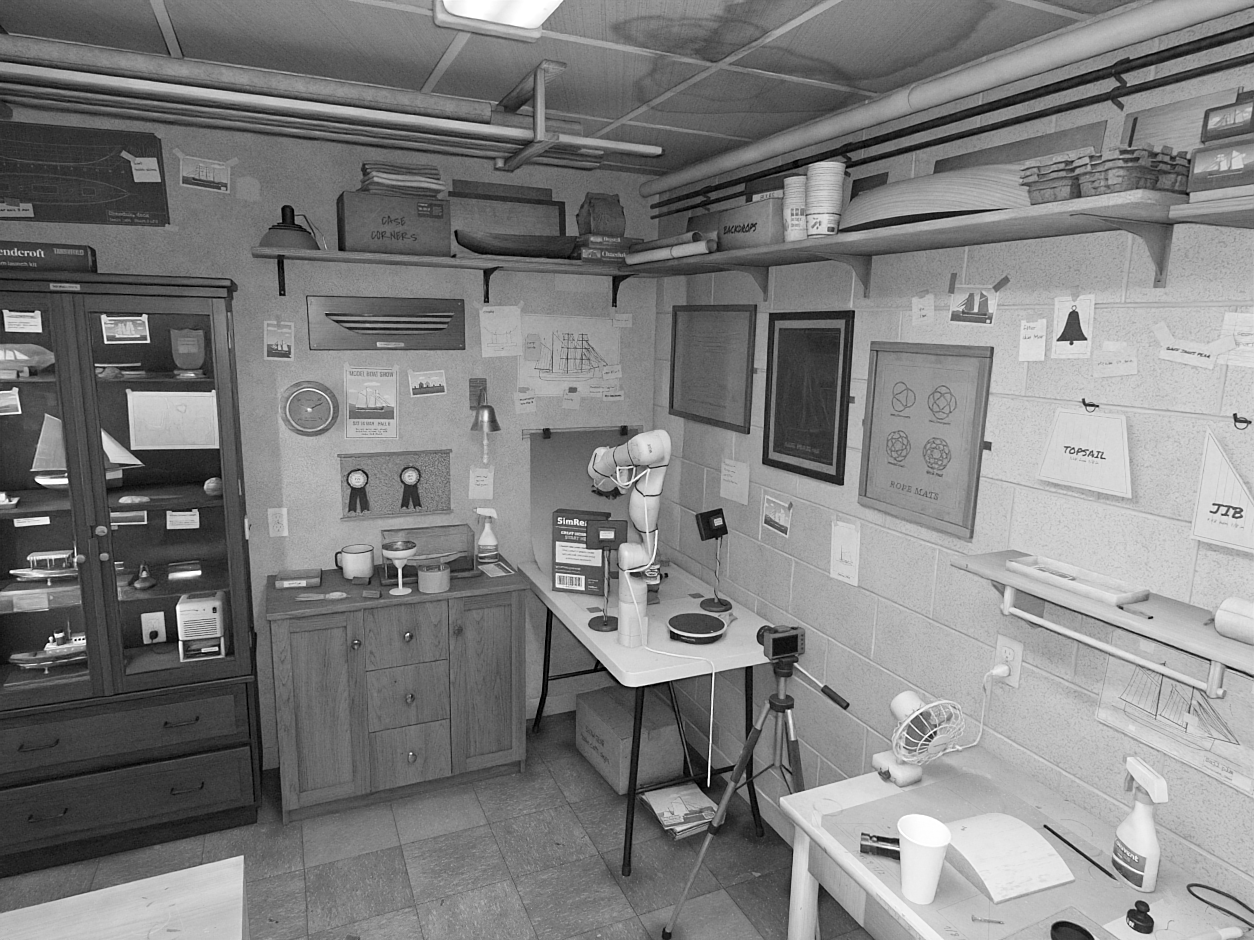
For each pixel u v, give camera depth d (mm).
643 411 3512
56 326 2230
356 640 2687
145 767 2533
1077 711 1694
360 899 2406
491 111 2026
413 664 2817
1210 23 1385
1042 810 1669
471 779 3025
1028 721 1809
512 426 3271
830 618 2451
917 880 1374
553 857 2616
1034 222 1472
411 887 2462
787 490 2623
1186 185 1319
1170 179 1300
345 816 2807
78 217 2541
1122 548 1583
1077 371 1651
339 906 2376
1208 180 1167
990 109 1763
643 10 1602
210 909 1435
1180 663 1488
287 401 2857
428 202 2747
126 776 2514
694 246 2467
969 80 1743
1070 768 1717
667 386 3385
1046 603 1749
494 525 3314
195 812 2622
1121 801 1614
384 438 3058
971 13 1578
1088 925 1329
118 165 2561
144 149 2582
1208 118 1184
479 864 2574
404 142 2106
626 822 2548
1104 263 1585
